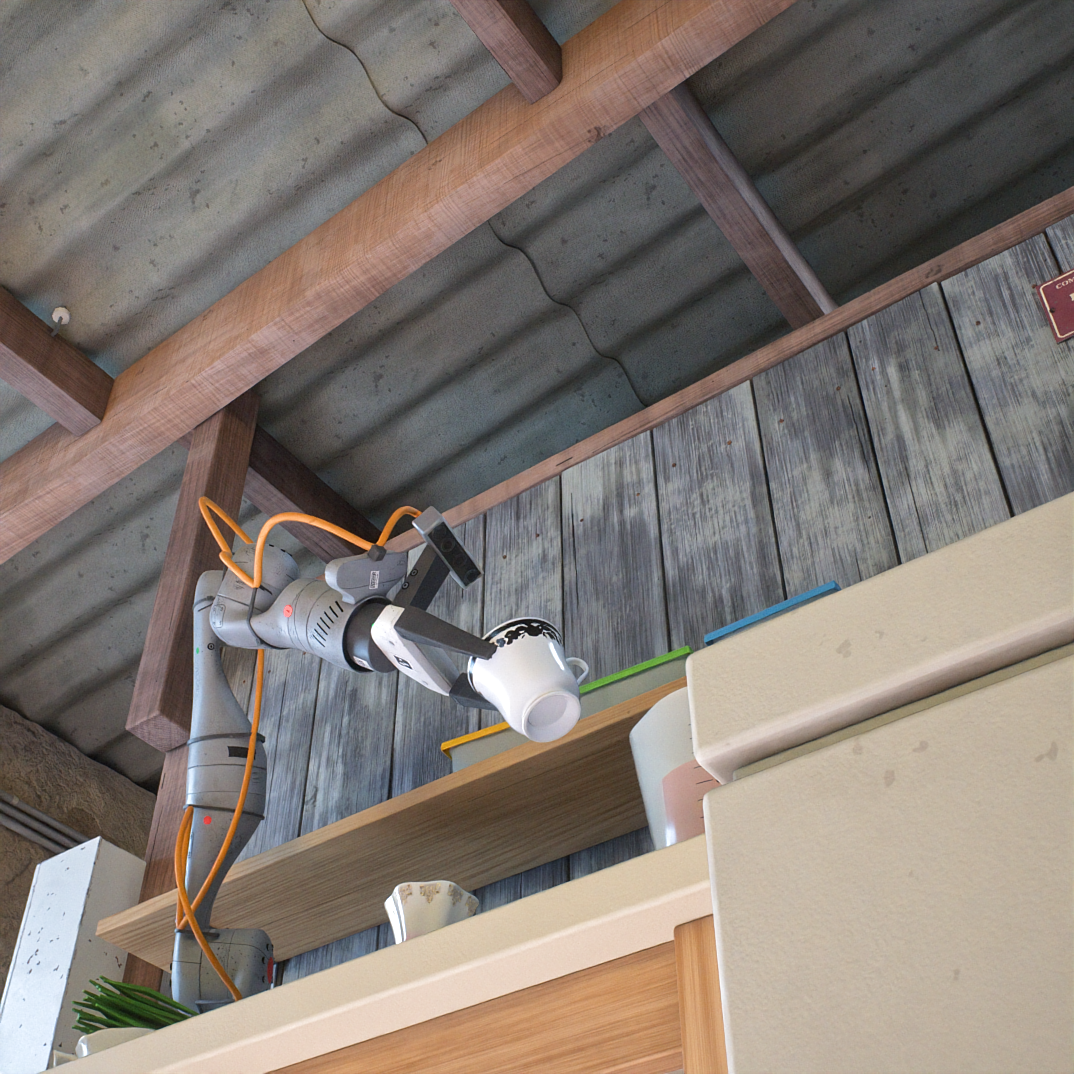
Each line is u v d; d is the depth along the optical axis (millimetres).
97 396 2868
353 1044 989
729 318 3058
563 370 3066
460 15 2544
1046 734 531
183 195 2750
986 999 488
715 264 2935
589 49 2482
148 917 1829
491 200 2515
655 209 2838
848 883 545
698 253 2940
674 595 1871
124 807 3772
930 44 2650
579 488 2118
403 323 2969
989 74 2720
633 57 2373
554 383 3087
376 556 1302
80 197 2694
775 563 1794
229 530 2629
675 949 854
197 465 2696
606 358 3079
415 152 2725
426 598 1330
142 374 2864
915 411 1795
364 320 2931
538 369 3076
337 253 2630
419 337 3021
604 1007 880
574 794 1623
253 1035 986
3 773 3495
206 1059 1006
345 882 1766
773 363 2016
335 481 3262
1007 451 1672
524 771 1588
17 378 2763
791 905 555
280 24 2520
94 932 2096
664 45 2355
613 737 1540
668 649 1823
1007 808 523
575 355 3048
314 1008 965
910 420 1792
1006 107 2806
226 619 1388
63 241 2736
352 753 2087
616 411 3162
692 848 850
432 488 3314
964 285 1872
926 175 2890
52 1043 1959
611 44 2442
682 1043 815
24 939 2142
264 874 1751
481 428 3148
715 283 2976
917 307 1901
